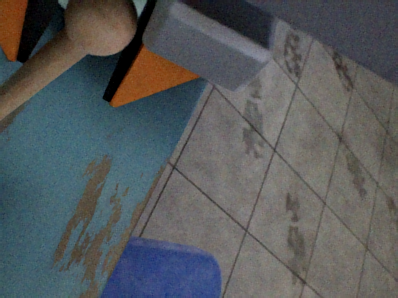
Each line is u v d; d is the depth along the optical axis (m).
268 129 1.453
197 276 0.602
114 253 0.188
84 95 0.193
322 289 1.473
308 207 1.512
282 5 0.061
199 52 0.070
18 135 0.171
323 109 1.705
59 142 0.181
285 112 1.535
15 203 0.165
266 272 1.310
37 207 0.170
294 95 1.593
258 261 1.297
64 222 0.176
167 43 0.070
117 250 0.189
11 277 0.158
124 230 0.193
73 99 0.190
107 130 0.198
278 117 1.503
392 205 1.925
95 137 0.193
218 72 0.073
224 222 1.239
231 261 1.226
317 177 1.584
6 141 0.167
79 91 0.192
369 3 0.058
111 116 0.200
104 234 0.186
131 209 0.198
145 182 0.205
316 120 1.656
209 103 1.296
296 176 1.502
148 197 0.205
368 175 1.835
